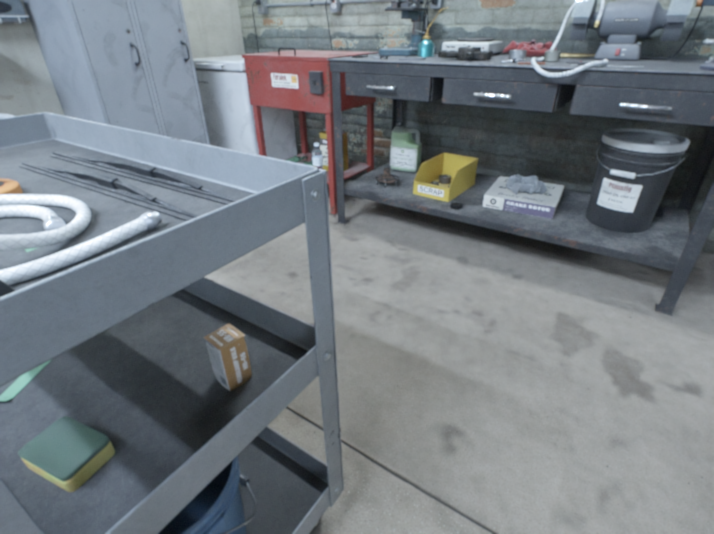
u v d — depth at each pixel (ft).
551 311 5.463
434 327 5.206
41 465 1.663
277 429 3.918
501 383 4.382
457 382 4.402
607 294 5.786
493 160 8.098
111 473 1.733
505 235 7.437
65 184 2.179
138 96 7.206
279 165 1.868
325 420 2.410
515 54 5.846
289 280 6.214
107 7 6.449
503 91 5.326
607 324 5.213
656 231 5.881
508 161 7.944
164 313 2.701
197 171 2.248
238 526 2.260
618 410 4.058
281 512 2.814
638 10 5.250
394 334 5.099
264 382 2.165
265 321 2.526
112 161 2.403
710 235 6.642
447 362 4.665
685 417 3.976
